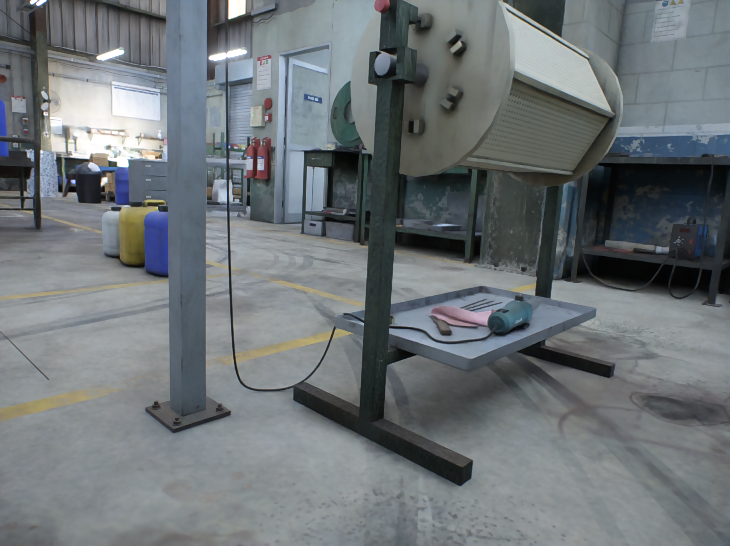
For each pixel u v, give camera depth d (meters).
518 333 1.291
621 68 3.493
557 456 1.071
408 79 0.967
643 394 1.439
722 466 1.065
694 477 1.016
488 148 1.095
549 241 1.646
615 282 3.342
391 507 0.871
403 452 1.033
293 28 5.802
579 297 2.778
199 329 1.130
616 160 3.035
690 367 1.698
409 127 1.071
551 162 1.345
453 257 4.125
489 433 1.158
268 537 0.780
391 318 1.299
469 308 1.529
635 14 3.404
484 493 0.926
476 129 0.979
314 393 1.227
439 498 0.904
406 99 1.088
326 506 0.864
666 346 1.930
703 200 3.230
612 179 3.569
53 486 0.873
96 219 5.627
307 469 0.972
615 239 3.616
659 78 3.340
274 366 1.499
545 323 1.406
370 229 1.043
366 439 1.100
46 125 10.831
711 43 3.129
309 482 0.930
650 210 3.446
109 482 0.895
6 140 3.901
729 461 1.087
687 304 2.750
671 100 3.304
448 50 1.006
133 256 2.910
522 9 3.424
